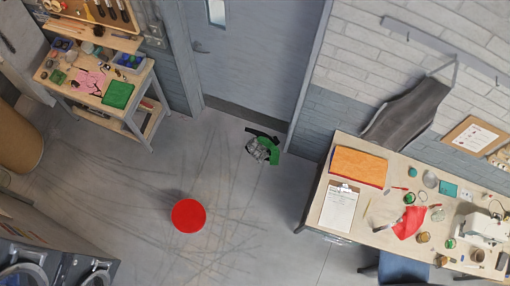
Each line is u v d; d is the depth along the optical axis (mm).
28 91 3052
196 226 2615
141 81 2398
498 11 977
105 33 2240
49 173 3038
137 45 2193
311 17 1730
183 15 2080
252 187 3032
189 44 2368
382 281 2285
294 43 1985
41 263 1468
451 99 1577
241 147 3171
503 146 1667
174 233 2865
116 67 2421
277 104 2749
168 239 2844
